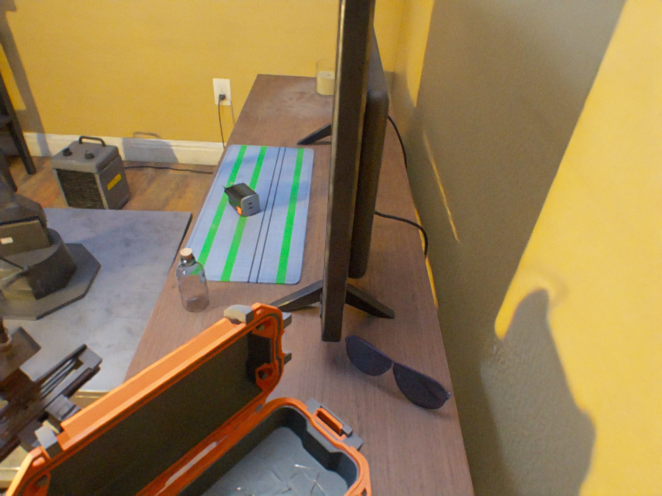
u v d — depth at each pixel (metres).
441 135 1.019
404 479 0.489
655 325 0.334
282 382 0.576
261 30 1.775
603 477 0.383
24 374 0.413
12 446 0.417
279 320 0.448
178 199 1.906
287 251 0.772
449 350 0.866
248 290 0.700
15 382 0.406
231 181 0.936
